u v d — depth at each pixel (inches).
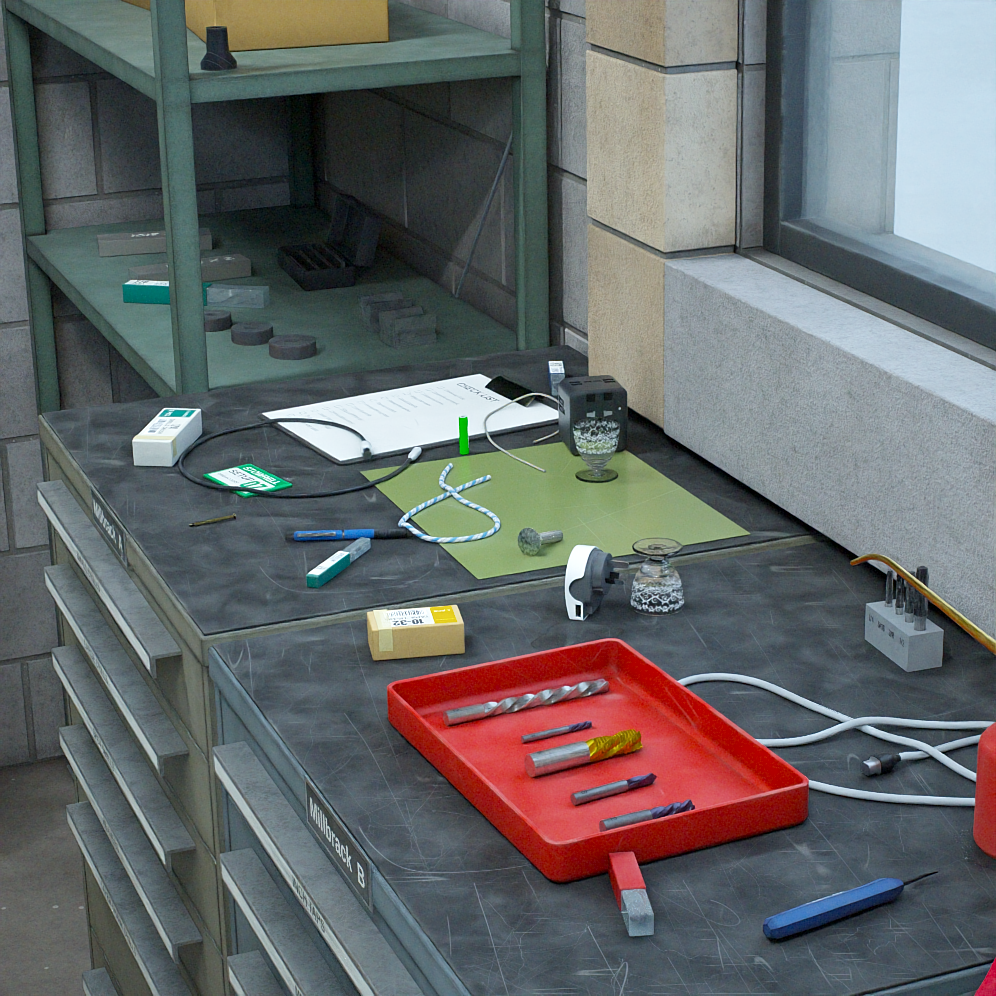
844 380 86.68
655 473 99.37
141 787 95.37
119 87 151.91
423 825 69.29
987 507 78.72
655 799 70.23
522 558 90.09
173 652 87.66
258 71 111.22
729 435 96.39
